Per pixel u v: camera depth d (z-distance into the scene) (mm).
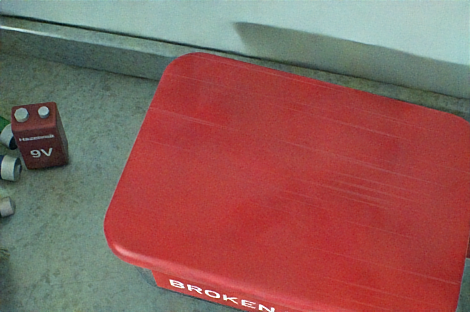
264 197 408
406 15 440
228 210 404
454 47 454
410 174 416
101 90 522
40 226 473
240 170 416
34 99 518
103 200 482
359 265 391
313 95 439
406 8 436
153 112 432
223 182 412
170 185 411
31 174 490
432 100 485
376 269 390
